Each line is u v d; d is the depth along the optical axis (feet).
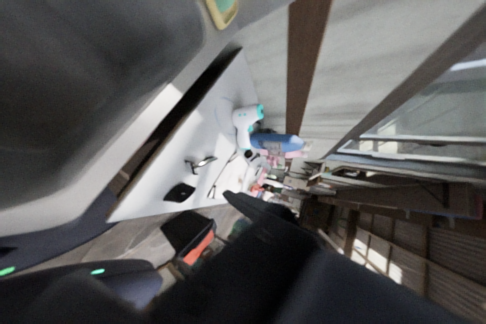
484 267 2.914
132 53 0.804
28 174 0.456
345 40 0.634
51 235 1.319
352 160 2.113
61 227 1.362
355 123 1.189
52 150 0.754
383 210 4.015
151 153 0.748
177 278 3.785
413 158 1.724
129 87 0.796
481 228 2.018
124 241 2.712
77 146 0.550
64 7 0.630
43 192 0.349
